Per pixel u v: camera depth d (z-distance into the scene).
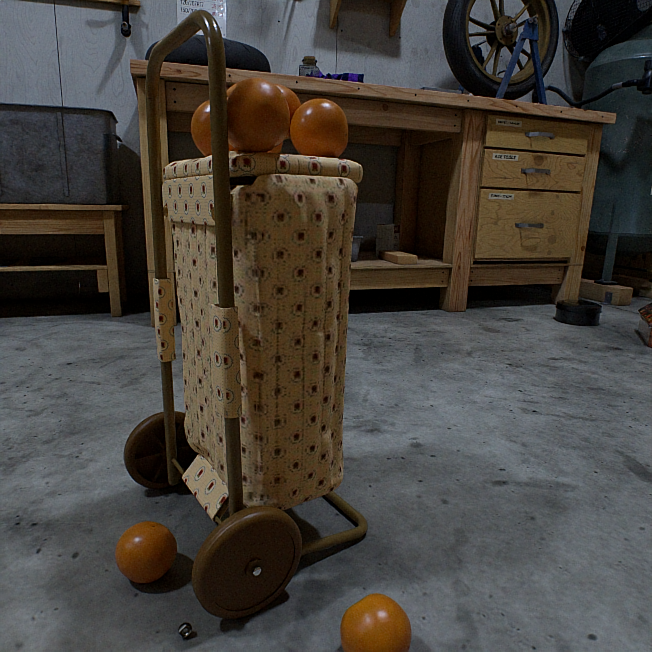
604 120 2.094
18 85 1.954
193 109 1.649
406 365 1.410
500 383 1.282
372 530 0.686
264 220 0.479
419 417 1.062
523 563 0.626
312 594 0.569
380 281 2.028
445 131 1.958
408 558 0.632
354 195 0.532
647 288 2.657
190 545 0.646
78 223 1.784
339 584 0.585
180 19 2.074
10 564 0.598
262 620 0.531
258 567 0.516
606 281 2.478
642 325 1.805
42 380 1.219
